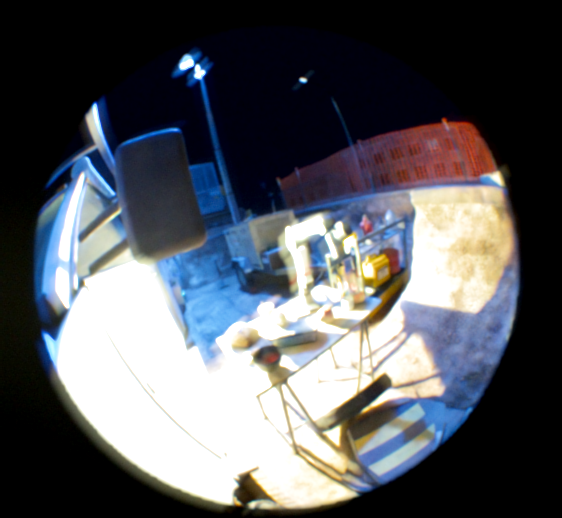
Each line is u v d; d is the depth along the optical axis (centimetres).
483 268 67.6
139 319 60.7
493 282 60.8
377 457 46.2
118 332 36.7
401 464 33.1
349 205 375.2
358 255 171.4
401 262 289.5
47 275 15.4
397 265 231.0
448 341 86.4
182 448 29.3
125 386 26.5
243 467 53.1
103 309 32.9
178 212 38.2
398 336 122.0
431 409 61.4
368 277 219.5
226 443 69.1
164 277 209.1
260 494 49.6
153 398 36.4
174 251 39.3
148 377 40.3
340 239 75.0
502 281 52.9
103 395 16.5
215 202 660.1
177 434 33.8
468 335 73.2
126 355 35.1
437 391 77.4
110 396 18.5
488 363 47.5
